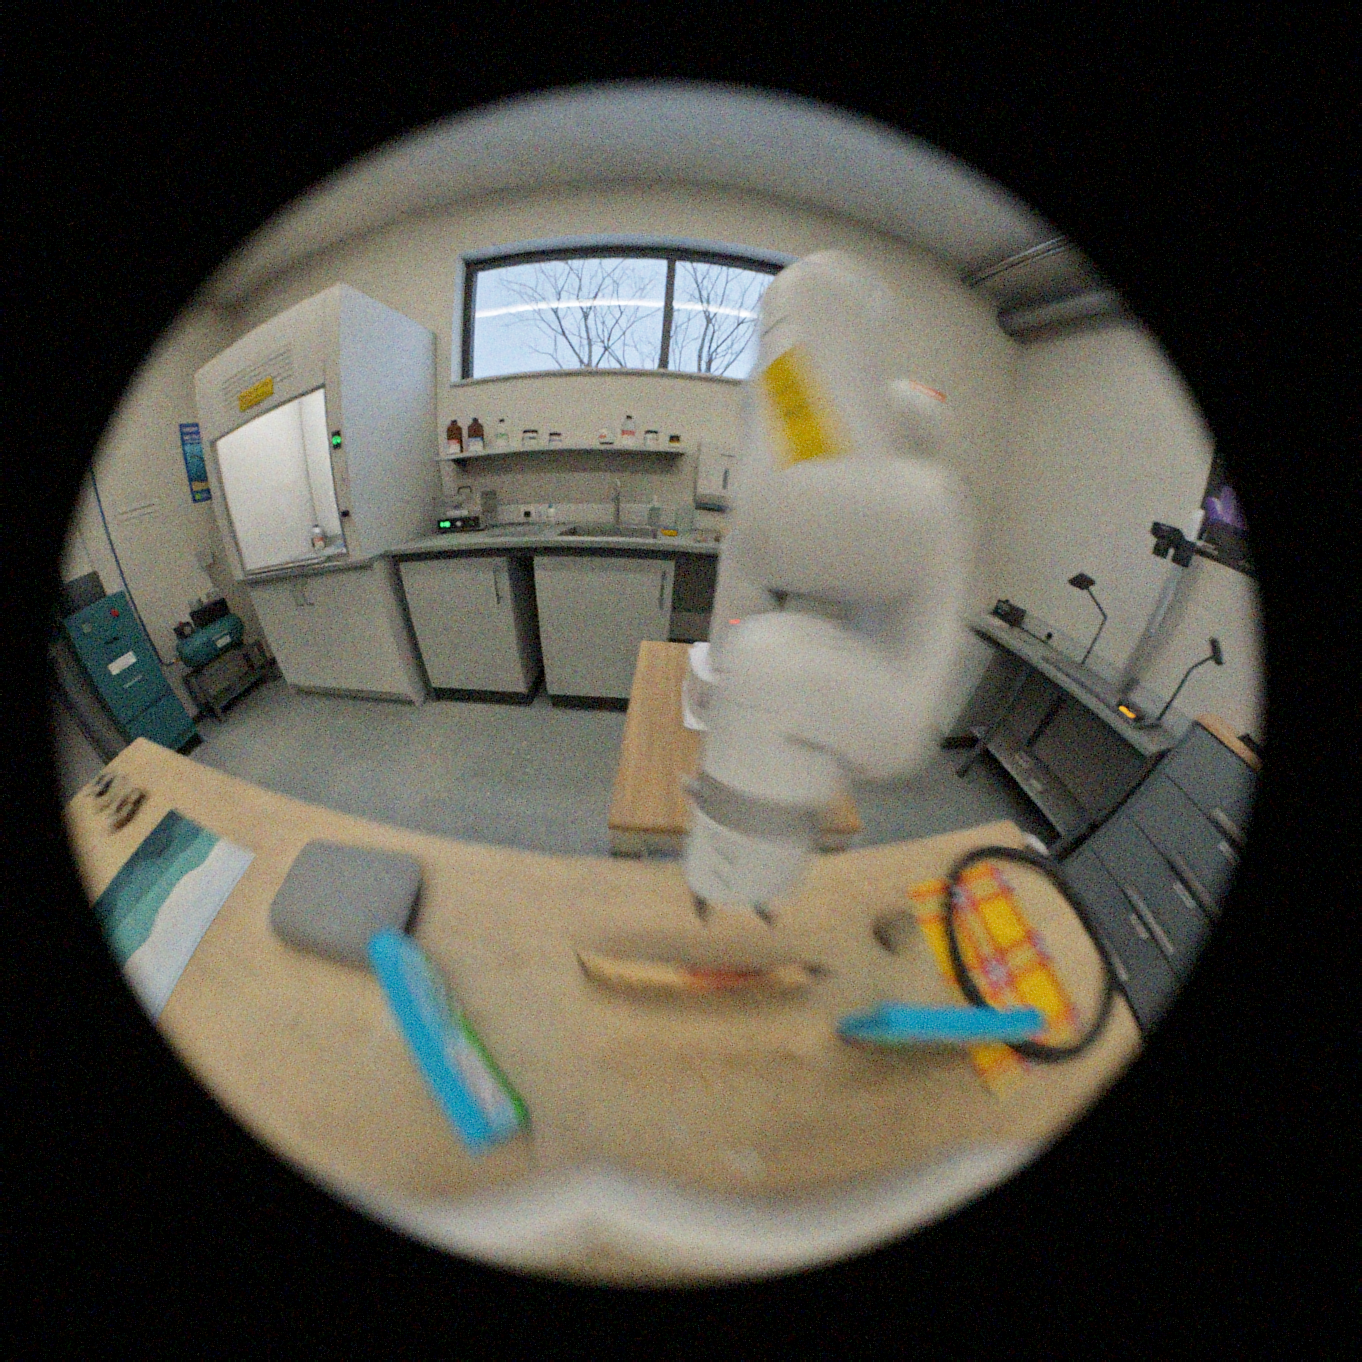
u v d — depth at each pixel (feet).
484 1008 0.576
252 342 1.584
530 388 4.466
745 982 0.572
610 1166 0.305
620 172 2.027
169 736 2.769
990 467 4.748
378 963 0.448
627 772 1.323
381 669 4.997
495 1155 0.286
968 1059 0.395
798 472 0.378
